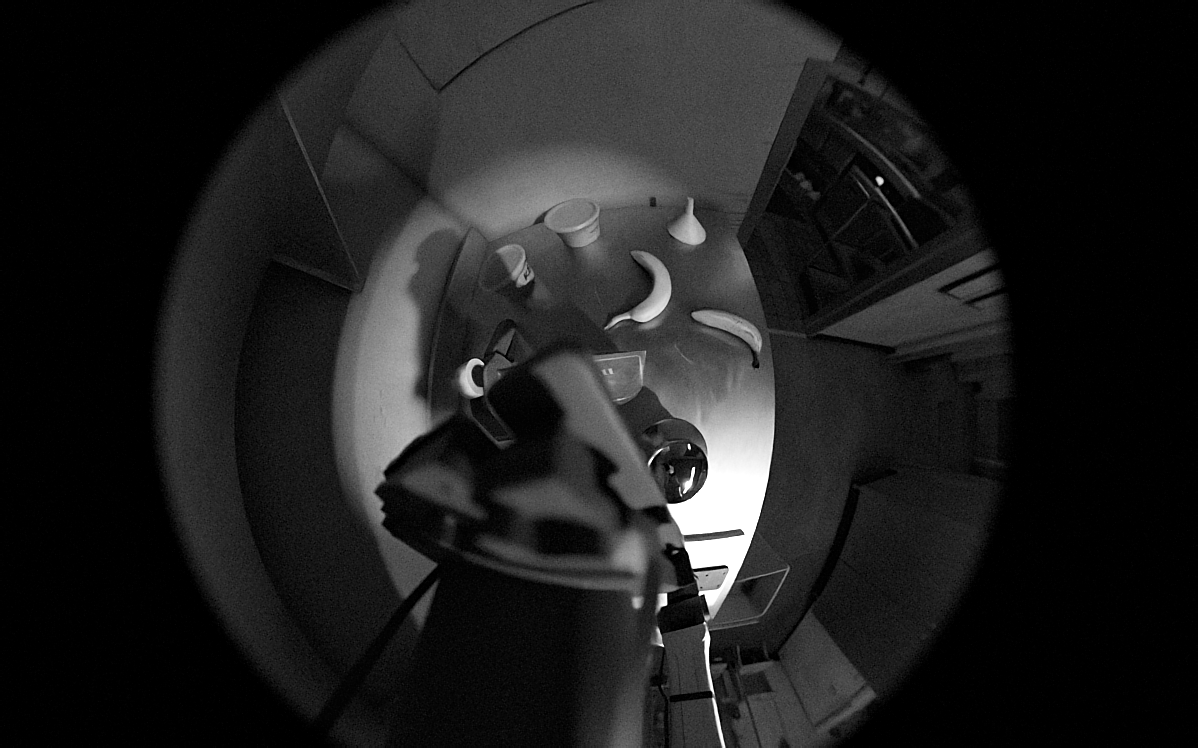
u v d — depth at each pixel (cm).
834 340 73.0
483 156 19.5
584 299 38.0
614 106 11.3
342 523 12.6
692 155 18.4
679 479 22.2
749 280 28.7
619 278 36.4
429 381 37.0
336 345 15.7
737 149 13.0
